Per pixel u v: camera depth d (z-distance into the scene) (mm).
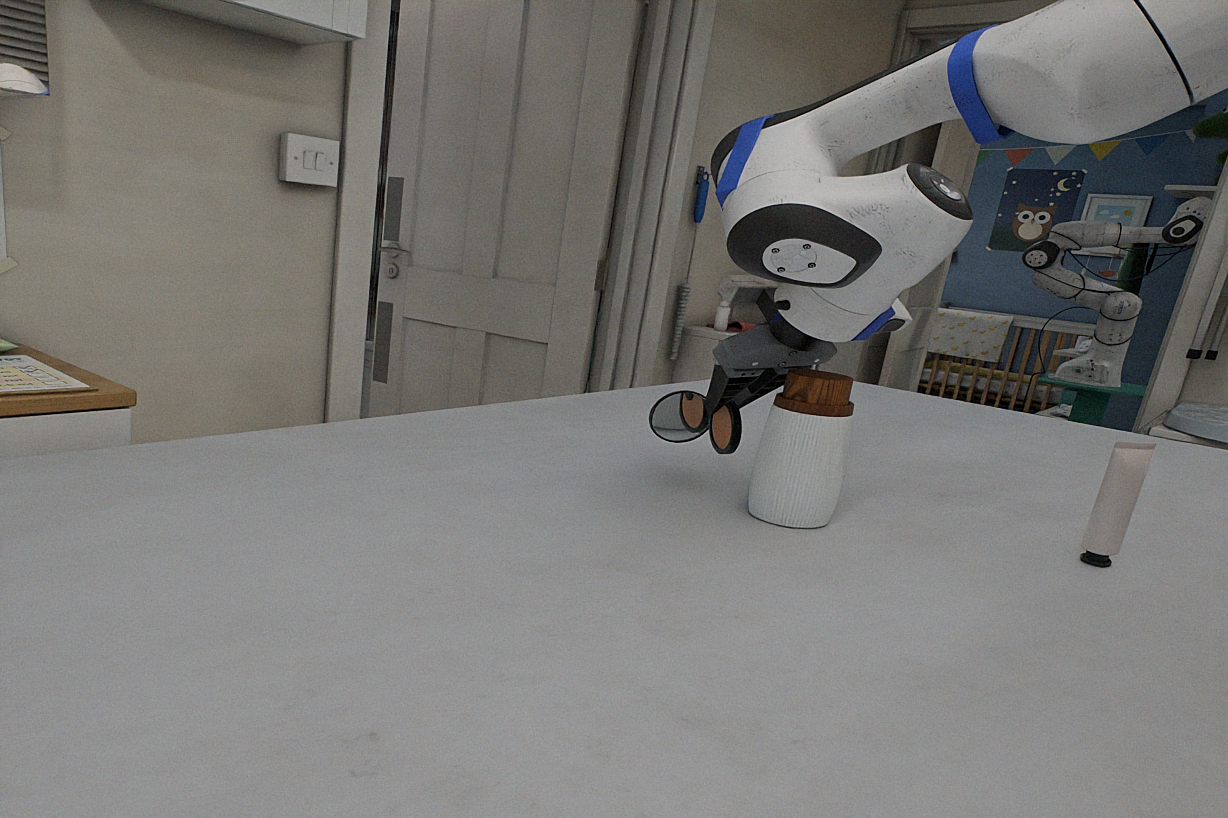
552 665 485
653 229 2023
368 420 1024
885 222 628
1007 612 628
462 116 2267
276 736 394
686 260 2156
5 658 436
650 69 1955
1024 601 653
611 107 2000
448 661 478
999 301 5275
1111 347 2848
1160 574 747
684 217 2096
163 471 757
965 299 5400
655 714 445
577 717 435
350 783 366
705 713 450
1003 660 548
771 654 525
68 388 861
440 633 510
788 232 618
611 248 2119
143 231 1174
